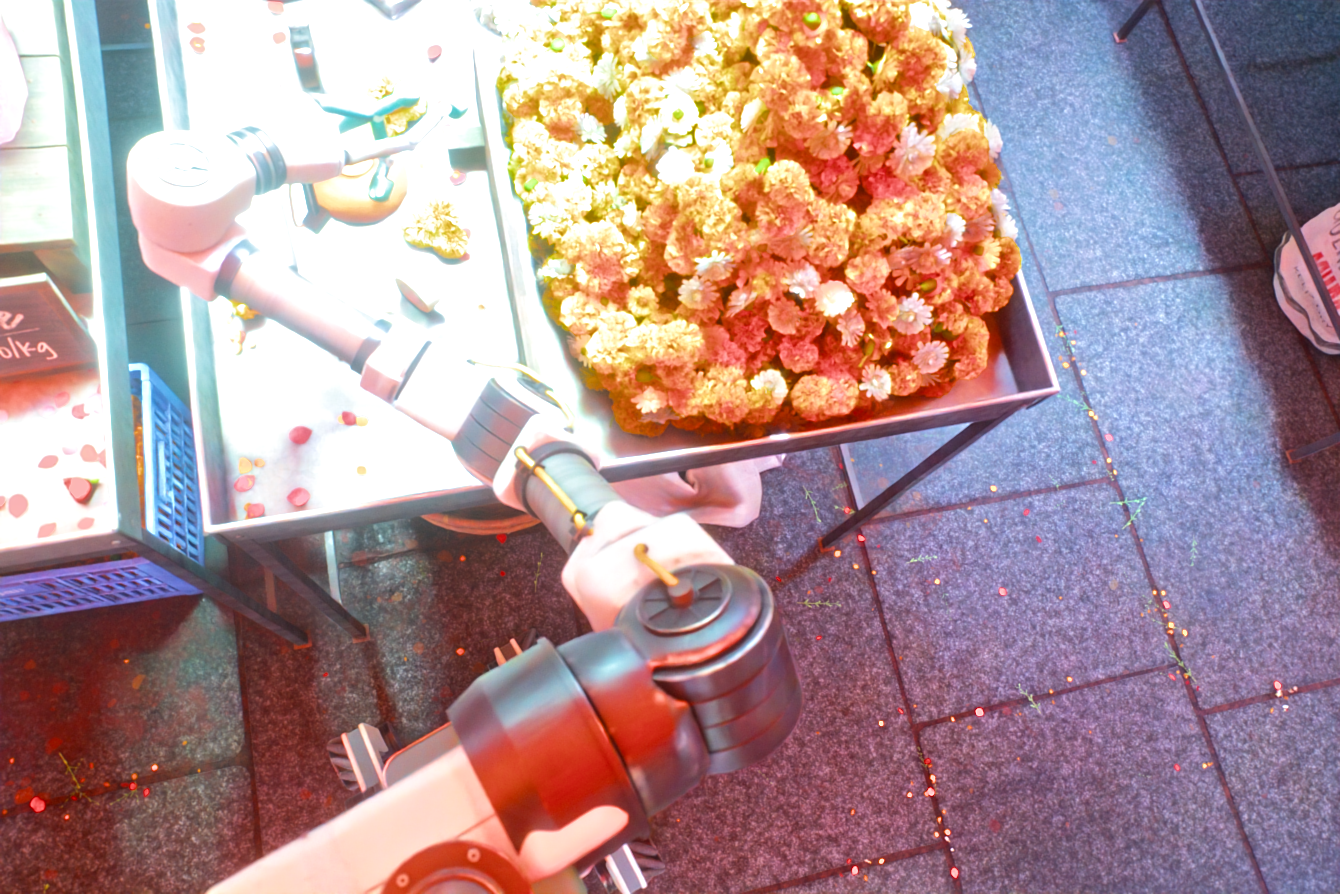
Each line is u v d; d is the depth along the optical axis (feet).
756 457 4.069
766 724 1.978
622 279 3.594
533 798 1.760
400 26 4.285
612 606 2.124
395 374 3.001
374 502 3.441
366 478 3.721
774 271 3.410
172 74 3.900
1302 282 7.770
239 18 4.175
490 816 1.806
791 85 3.156
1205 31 7.772
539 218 3.672
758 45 3.204
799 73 3.140
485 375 3.056
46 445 3.516
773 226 3.242
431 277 3.986
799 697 2.085
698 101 3.471
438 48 4.259
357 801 4.935
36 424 3.531
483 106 3.793
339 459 3.726
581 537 2.435
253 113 4.064
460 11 4.352
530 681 1.866
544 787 1.763
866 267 3.431
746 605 1.950
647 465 3.786
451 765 1.844
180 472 5.961
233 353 3.775
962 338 3.765
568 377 3.958
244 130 2.877
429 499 3.590
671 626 1.924
